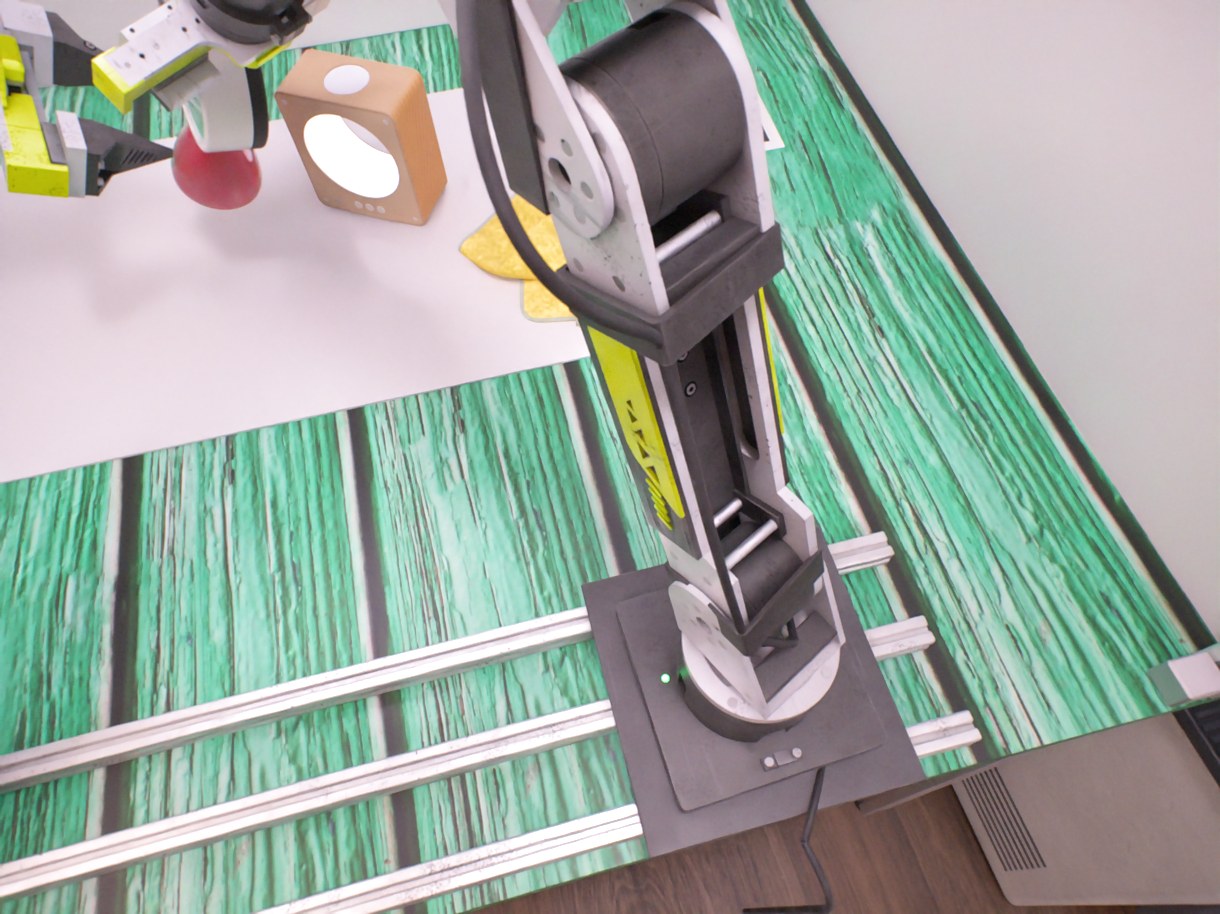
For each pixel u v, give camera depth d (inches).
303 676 23.19
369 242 31.23
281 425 27.36
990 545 24.78
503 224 7.93
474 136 7.68
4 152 20.35
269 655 23.50
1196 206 20.66
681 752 20.43
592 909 49.37
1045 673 22.87
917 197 32.04
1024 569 24.38
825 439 26.71
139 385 28.11
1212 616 23.15
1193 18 19.67
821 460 26.33
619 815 20.51
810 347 28.56
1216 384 21.26
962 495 25.62
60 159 21.10
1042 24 24.31
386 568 24.75
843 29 35.57
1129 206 22.66
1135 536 24.85
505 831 21.11
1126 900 37.27
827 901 19.29
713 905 49.36
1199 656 21.98
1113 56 22.11
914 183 32.42
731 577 15.12
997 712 22.37
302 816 21.12
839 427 26.93
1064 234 25.30
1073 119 23.94
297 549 25.12
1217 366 21.11
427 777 21.06
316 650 23.55
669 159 9.81
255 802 20.83
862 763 20.79
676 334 10.84
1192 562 23.38
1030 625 23.54
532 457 26.58
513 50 9.15
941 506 25.45
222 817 20.80
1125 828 35.78
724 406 15.23
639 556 24.80
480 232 31.23
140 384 28.13
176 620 24.08
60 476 26.54
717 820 20.20
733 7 38.29
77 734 22.54
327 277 30.39
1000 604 23.86
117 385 28.13
